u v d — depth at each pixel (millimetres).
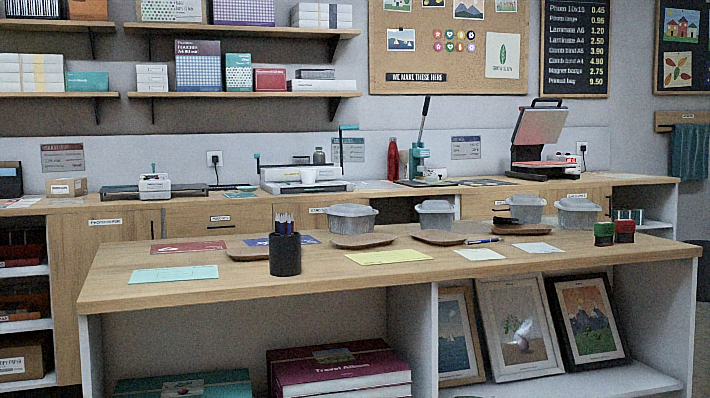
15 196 3240
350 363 1677
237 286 1434
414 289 1690
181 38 3559
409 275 1544
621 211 3900
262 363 1811
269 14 3466
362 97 3908
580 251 1764
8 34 3303
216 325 1760
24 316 2996
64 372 2934
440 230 2036
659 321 1953
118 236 2944
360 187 3526
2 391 2882
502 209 3485
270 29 3454
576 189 3664
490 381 1902
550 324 1985
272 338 1812
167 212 2998
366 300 1886
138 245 1936
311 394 1568
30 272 2877
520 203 2210
